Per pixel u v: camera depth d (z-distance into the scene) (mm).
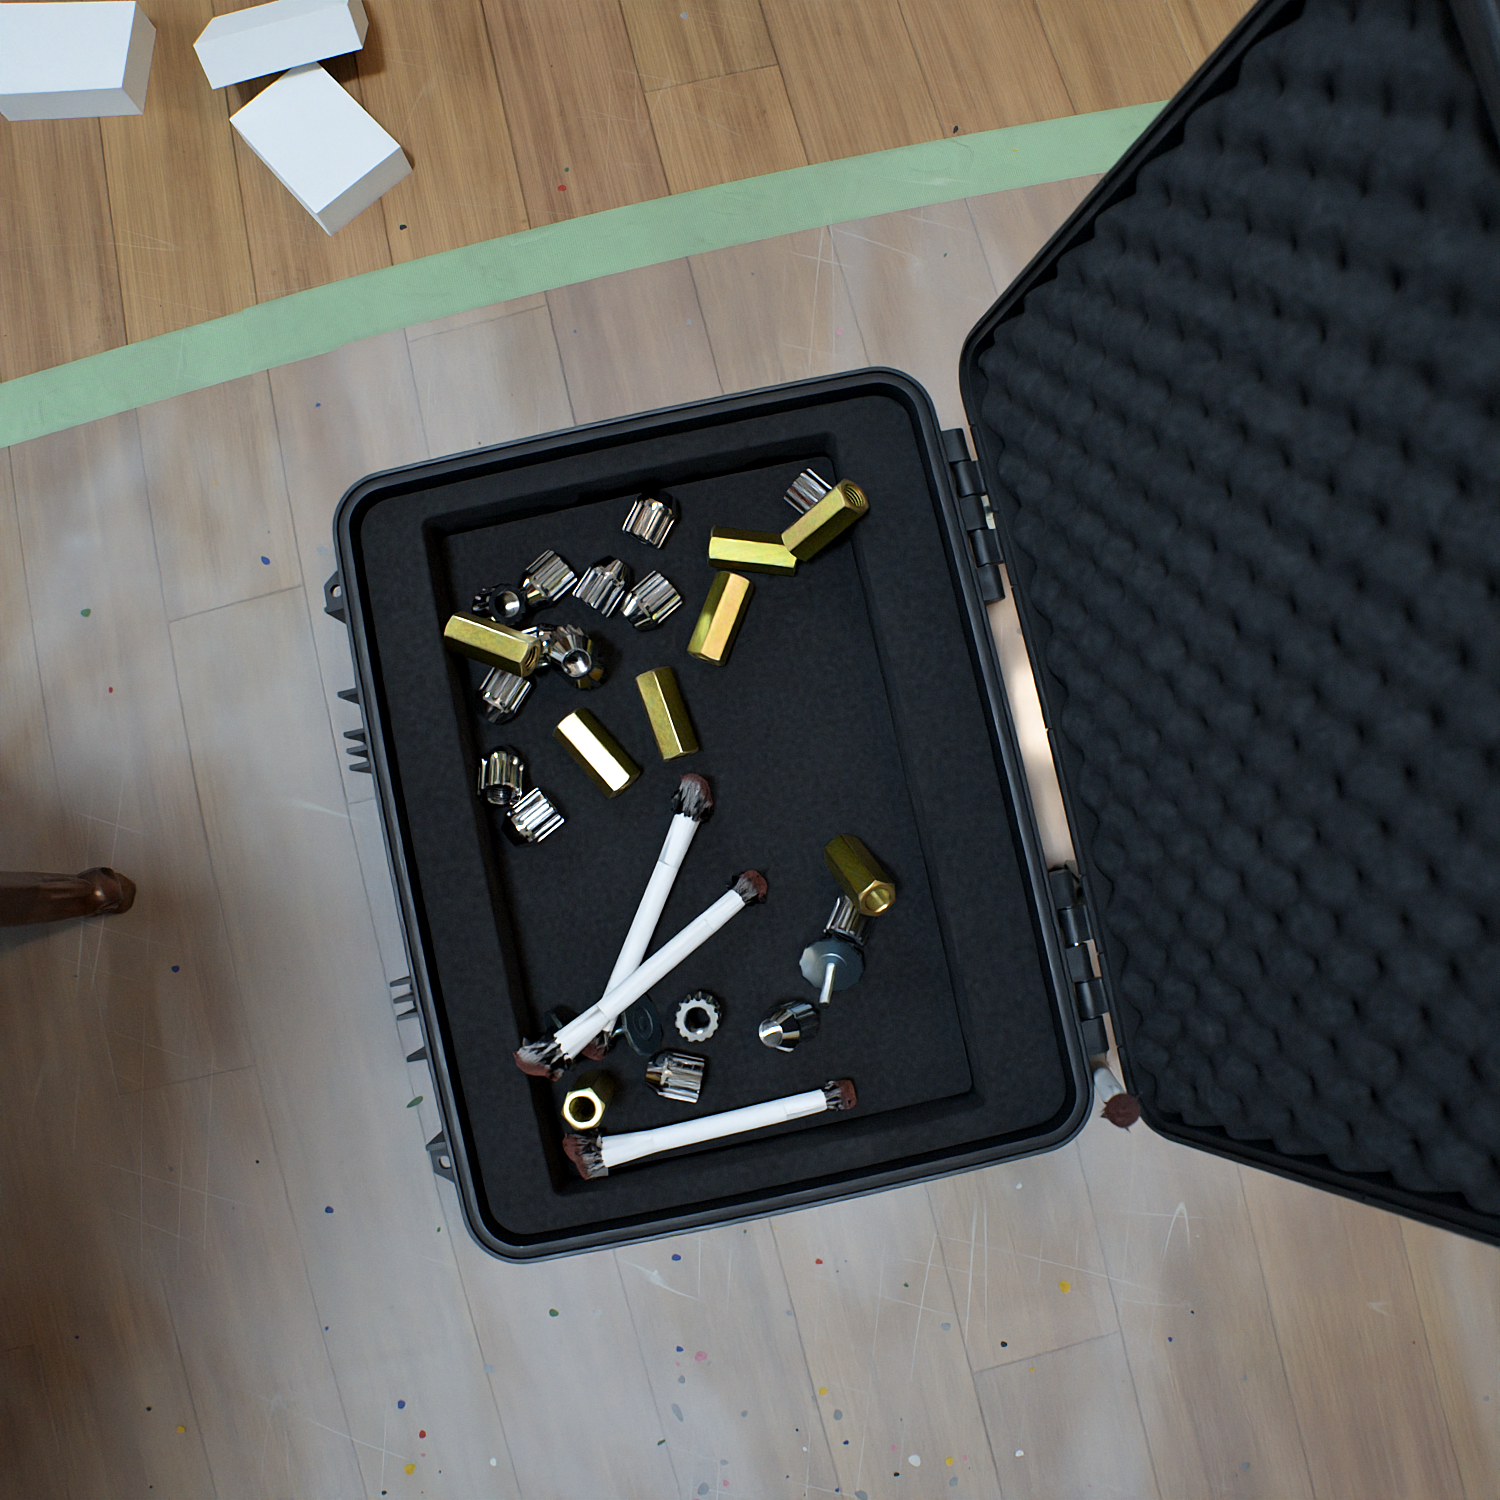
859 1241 675
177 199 741
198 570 714
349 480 721
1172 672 502
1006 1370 667
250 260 737
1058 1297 671
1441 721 359
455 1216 675
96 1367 663
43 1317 665
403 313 731
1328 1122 448
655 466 641
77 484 720
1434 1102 393
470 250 736
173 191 742
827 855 644
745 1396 665
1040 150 746
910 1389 665
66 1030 684
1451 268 319
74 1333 665
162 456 722
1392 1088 405
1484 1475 660
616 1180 615
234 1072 683
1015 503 616
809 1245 674
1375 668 388
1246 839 476
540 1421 662
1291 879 455
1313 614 406
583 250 736
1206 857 505
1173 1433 663
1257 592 437
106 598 712
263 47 693
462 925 614
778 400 630
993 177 743
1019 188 744
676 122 747
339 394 727
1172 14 760
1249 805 464
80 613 711
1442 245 319
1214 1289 672
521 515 672
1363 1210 677
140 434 724
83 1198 673
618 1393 664
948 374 729
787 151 745
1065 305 523
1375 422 359
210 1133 678
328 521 718
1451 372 324
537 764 665
